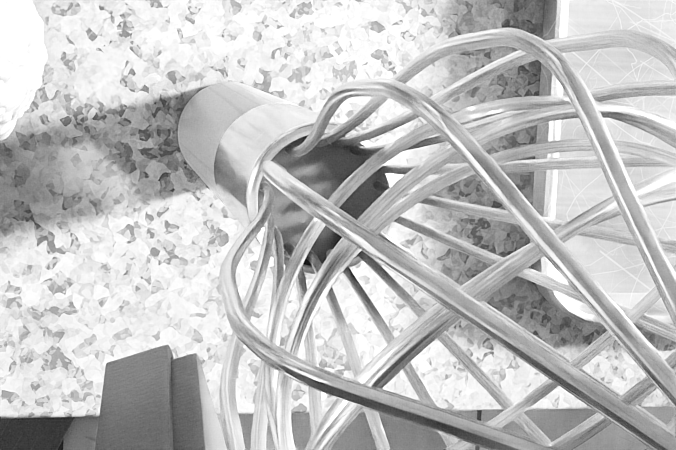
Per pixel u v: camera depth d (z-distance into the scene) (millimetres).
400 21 406
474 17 411
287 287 146
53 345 389
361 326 411
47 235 386
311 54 400
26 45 340
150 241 393
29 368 388
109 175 389
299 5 398
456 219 415
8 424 1260
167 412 94
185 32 391
